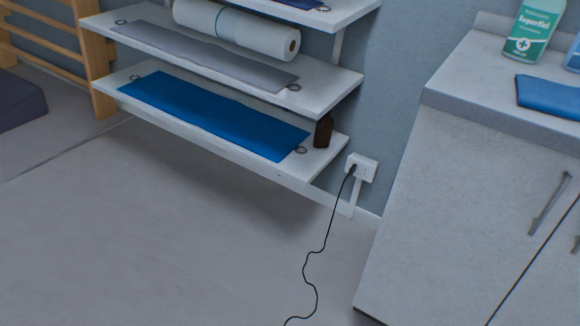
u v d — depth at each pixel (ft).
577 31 3.565
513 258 3.167
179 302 4.651
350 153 5.460
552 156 2.660
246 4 3.769
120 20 5.237
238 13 4.843
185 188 6.133
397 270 3.863
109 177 6.153
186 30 5.239
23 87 6.995
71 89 8.006
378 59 4.624
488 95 2.807
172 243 5.299
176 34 5.056
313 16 3.526
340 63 4.894
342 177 5.732
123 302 4.582
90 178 6.095
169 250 5.207
